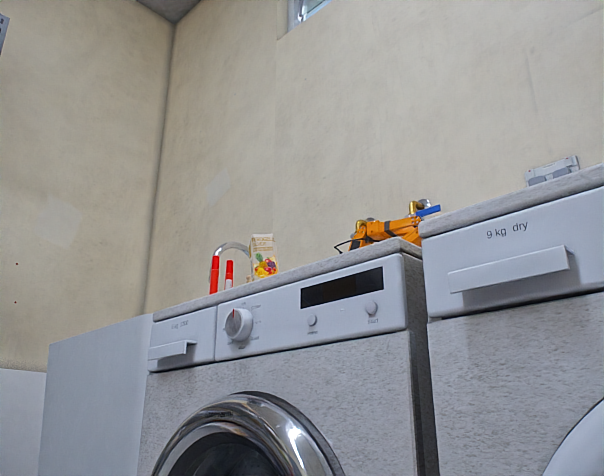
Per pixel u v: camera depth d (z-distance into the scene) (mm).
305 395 730
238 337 834
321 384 715
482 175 1333
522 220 550
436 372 578
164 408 961
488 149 1340
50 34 2392
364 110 1699
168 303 2232
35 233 2116
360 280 709
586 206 509
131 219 2449
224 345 879
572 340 490
